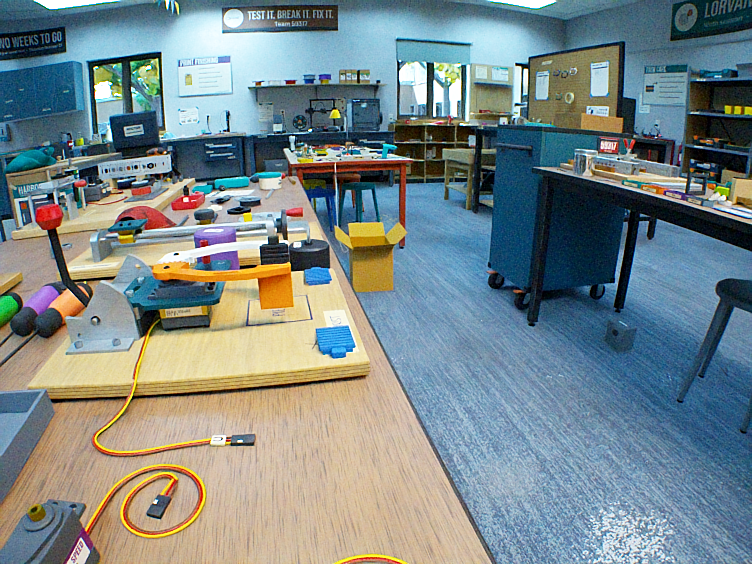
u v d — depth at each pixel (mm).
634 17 4964
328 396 280
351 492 202
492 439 1266
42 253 619
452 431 1310
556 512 977
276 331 334
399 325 2020
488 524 963
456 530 178
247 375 277
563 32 6509
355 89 6169
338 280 485
